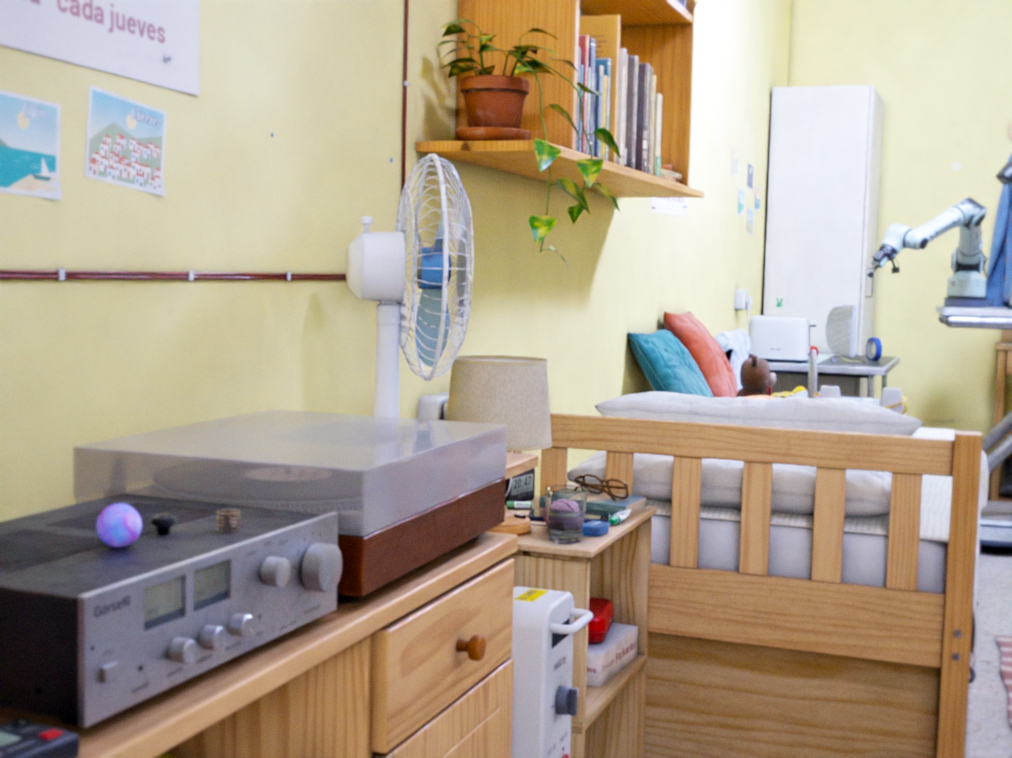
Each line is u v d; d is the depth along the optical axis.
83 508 1.239
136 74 1.552
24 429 1.405
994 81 6.009
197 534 1.134
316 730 1.326
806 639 2.524
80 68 1.460
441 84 2.405
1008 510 5.319
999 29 5.986
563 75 2.392
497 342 2.752
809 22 6.281
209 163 1.709
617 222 3.584
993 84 6.011
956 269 5.295
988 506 5.401
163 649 0.993
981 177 6.057
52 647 0.923
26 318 1.399
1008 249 5.883
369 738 1.314
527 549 2.174
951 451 2.406
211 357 1.738
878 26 6.171
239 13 1.758
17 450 1.397
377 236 1.904
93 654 0.917
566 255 3.169
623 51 2.757
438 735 1.439
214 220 1.727
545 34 2.399
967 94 6.053
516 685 1.778
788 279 5.858
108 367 1.534
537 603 1.791
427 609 1.393
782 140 5.825
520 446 2.187
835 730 2.550
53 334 1.441
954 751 2.434
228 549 1.068
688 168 3.315
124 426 1.569
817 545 2.508
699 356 4.064
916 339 6.208
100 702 0.927
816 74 6.286
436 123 2.393
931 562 2.468
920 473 2.429
